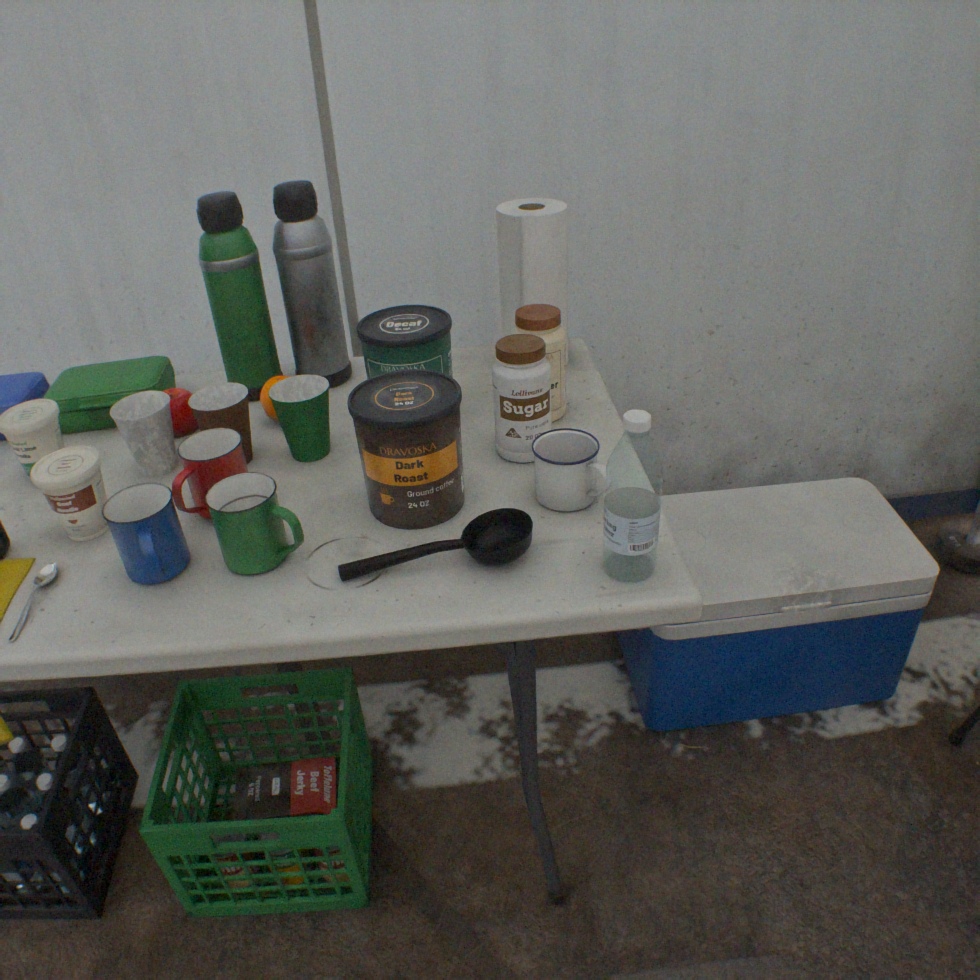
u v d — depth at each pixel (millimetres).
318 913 1372
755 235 1561
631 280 1596
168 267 1516
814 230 1561
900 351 1727
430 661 1878
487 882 1408
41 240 1456
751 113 1428
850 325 1684
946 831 1396
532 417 1133
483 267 1562
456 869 1433
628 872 1404
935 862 1347
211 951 1315
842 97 1415
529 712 1115
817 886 1341
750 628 1506
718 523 1637
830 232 1565
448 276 1567
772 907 1319
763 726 1651
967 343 1727
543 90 1384
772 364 1727
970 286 1646
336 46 1321
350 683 1459
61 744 1448
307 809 1491
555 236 1284
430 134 1417
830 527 1601
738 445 1839
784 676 1597
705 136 1447
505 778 1595
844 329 1689
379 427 971
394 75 1357
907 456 1888
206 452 1126
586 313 1630
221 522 956
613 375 1714
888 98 1420
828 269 1611
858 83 1401
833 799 1487
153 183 1424
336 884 1332
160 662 909
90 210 1435
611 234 1541
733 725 1661
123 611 957
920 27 1342
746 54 1366
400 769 1629
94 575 1018
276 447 1261
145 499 1016
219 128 1381
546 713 1728
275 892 1409
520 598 937
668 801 1522
